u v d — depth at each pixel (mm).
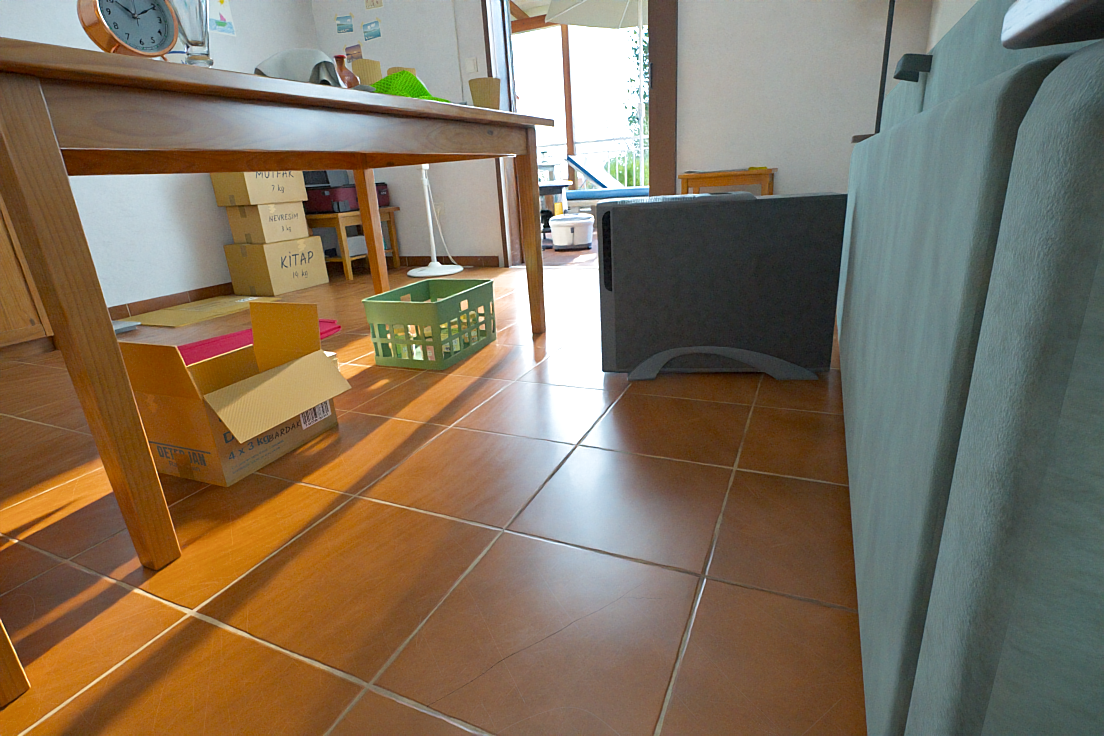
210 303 3147
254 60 3493
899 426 482
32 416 1625
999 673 246
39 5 2532
